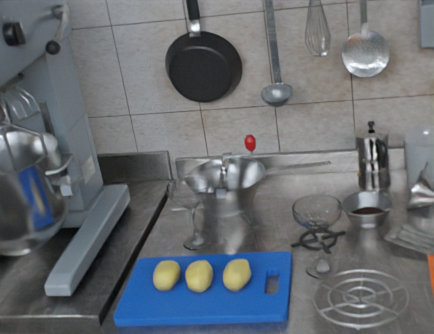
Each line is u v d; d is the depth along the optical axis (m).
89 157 1.843
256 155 1.959
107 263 1.675
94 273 1.643
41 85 1.670
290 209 1.782
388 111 1.852
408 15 1.735
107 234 1.756
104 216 1.770
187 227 1.774
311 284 1.482
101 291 1.572
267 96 1.826
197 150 2.009
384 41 1.712
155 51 1.901
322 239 1.631
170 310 1.441
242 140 1.968
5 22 1.426
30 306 1.560
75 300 1.555
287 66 1.849
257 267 1.535
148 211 1.882
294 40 1.816
